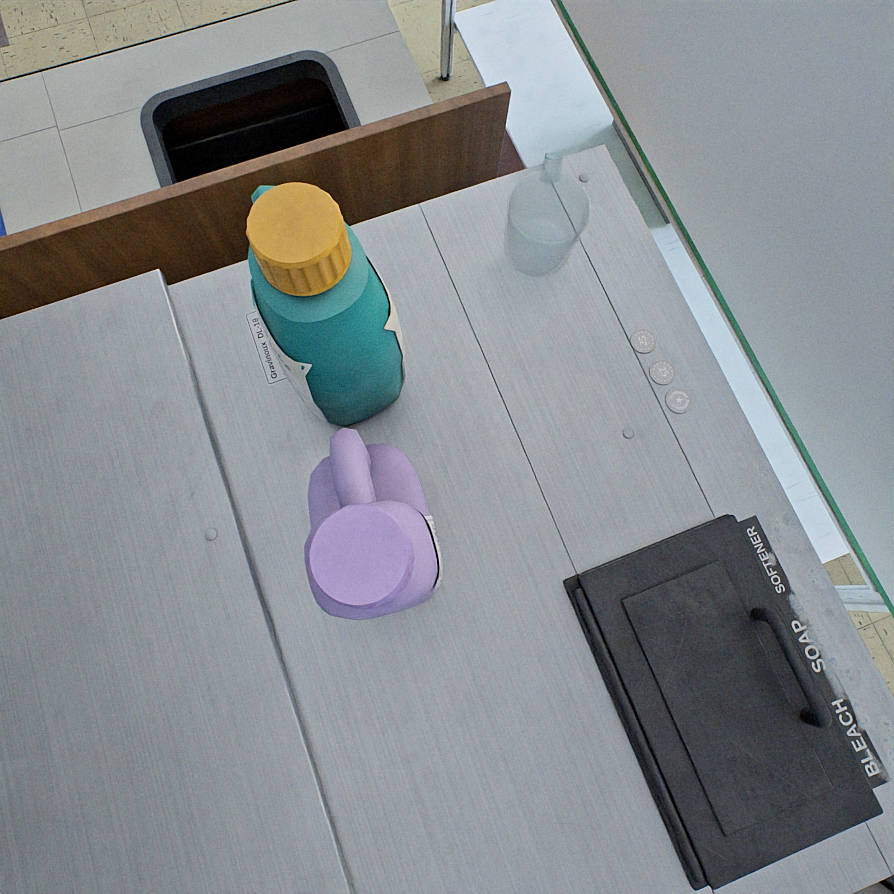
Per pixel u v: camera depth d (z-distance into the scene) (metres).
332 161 0.722
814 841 0.471
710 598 0.510
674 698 0.491
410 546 0.328
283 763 0.483
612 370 0.580
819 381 0.943
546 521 0.545
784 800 0.475
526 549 0.539
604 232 0.615
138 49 1.065
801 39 0.765
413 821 0.487
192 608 0.510
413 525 0.369
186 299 0.591
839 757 0.486
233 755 0.483
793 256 0.902
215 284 0.595
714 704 0.490
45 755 0.481
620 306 0.596
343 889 0.463
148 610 0.509
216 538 0.524
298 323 0.381
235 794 0.477
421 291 0.597
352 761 0.496
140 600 0.510
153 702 0.492
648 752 0.485
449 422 0.566
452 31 1.998
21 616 0.506
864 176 0.750
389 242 0.609
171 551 0.520
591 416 0.569
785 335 0.977
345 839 0.483
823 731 0.490
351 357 0.423
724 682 0.495
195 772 0.480
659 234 1.796
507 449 0.561
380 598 0.314
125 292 0.577
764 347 1.035
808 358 0.947
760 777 0.478
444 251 0.608
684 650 0.500
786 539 0.545
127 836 0.469
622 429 0.567
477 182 0.867
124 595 0.511
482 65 1.929
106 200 0.994
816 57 0.754
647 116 1.111
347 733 0.501
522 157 1.851
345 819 0.486
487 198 0.623
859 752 0.504
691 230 1.109
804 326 0.931
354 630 0.521
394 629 0.522
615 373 0.580
